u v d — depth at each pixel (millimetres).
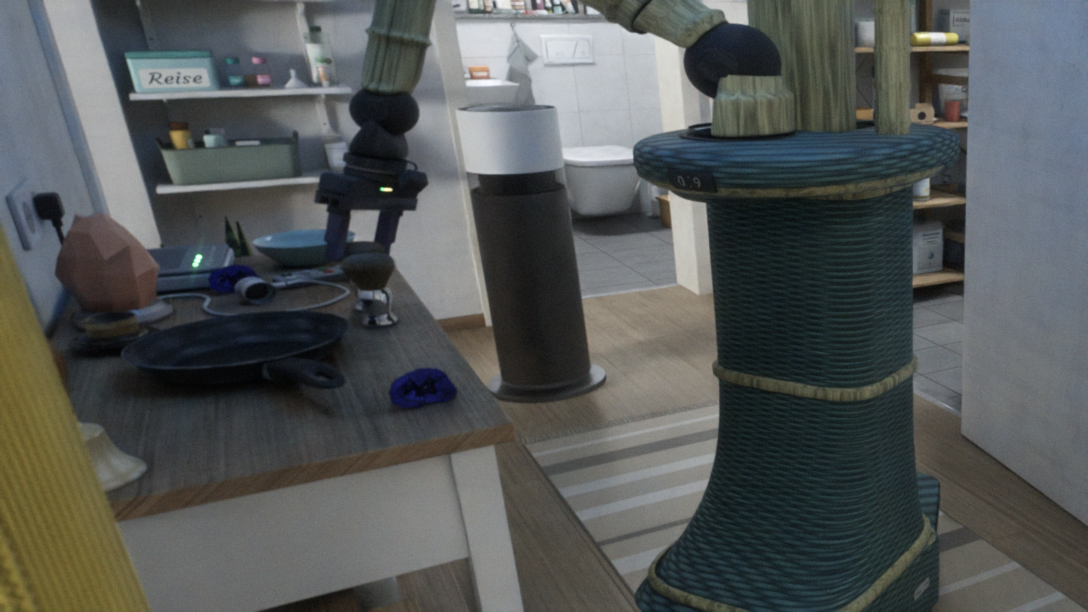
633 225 5108
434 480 959
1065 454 2148
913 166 1241
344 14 2958
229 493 846
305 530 910
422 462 947
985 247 2303
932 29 3820
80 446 335
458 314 3409
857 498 1470
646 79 5219
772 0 1307
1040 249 2097
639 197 5402
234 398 1016
